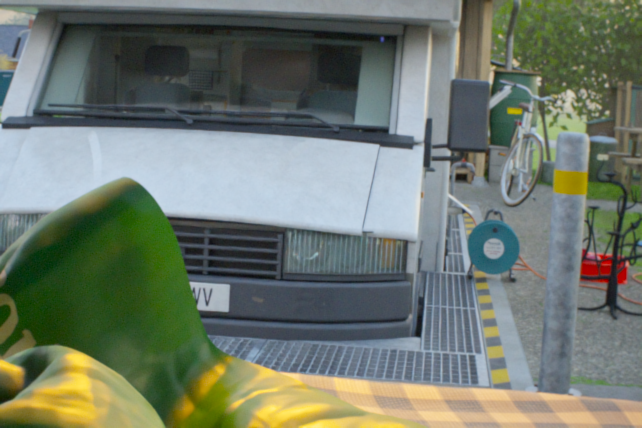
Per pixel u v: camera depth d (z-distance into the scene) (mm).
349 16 5885
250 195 5322
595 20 18919
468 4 14680
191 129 5848
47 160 5676
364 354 5064
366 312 5316
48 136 5859
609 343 5420
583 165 4298
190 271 5365
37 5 6094
